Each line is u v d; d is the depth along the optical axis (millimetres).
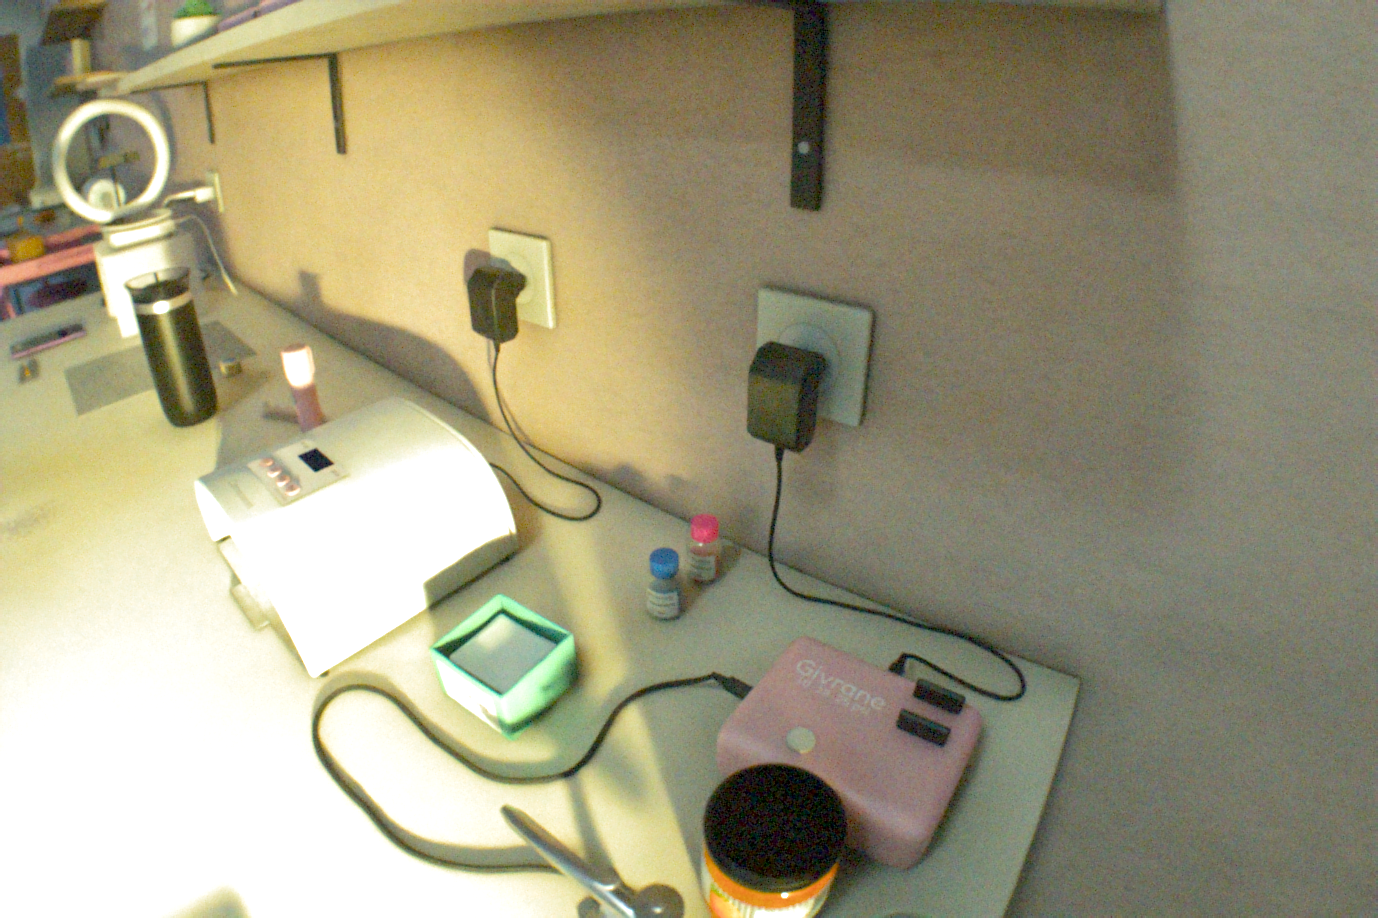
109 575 456
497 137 605
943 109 361
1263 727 304
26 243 1495
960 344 392
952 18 342
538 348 651
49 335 946
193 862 249
